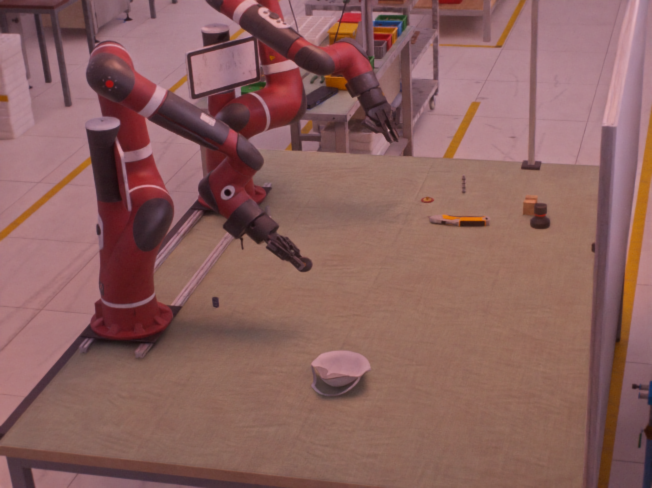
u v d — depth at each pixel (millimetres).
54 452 2916
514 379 3107
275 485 2808
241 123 3880
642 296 4862
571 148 6256
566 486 2714
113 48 3175
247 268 3714
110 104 3288
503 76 7295
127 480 3938
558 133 6447
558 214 3960
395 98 6374
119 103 3129
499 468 2782
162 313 3416
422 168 4344
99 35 8417
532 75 4155
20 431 2994
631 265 5097
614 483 3818
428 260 3711
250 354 3269
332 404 3041
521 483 2730
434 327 3354
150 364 3246
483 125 6596
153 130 6741
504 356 3206
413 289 3552
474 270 3641
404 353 3241
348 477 2776
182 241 3900
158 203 3247
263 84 5081
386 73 5582
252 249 3828
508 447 2851
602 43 7782
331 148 5678
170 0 9155
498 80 7235
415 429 2931
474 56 7657
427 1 8041
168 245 3837
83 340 3378
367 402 3042
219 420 3000
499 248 3762
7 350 4698
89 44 7353
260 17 3722
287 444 2899
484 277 3599
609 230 2326
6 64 6548
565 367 3146
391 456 2840
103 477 3958
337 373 3074
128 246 3230
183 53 7970
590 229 3852
